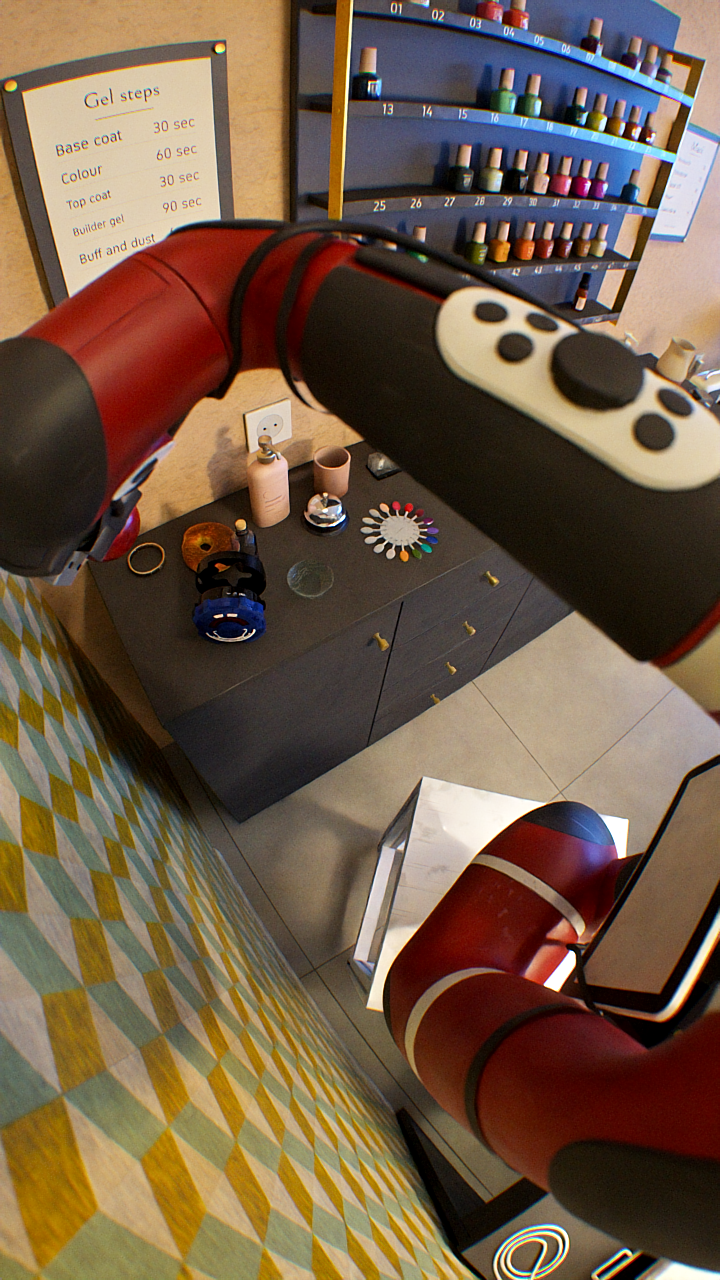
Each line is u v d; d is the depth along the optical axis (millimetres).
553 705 1696
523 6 352
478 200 585
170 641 779
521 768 1583
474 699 1697
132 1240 113
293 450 947
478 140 569
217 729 835
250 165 487
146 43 302
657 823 1493
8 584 623
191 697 735
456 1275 346
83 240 447
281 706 913
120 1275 90
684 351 1152
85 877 376
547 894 415
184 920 601
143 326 194
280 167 507
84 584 890
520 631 1520
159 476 814
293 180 521
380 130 503
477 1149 995
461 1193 717
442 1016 275
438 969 368
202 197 481
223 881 1183
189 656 768
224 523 900
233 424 821
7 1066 144
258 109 427
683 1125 84
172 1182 172
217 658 768
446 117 454
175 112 377
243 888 1368
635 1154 87
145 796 863
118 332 191
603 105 531
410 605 897
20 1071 149
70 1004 227
